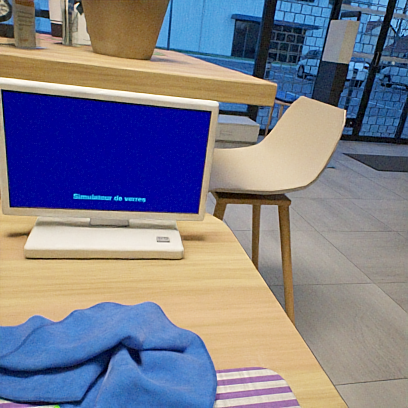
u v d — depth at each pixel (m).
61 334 0.401
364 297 1.947
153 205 0.613
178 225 0.704
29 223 0.644
